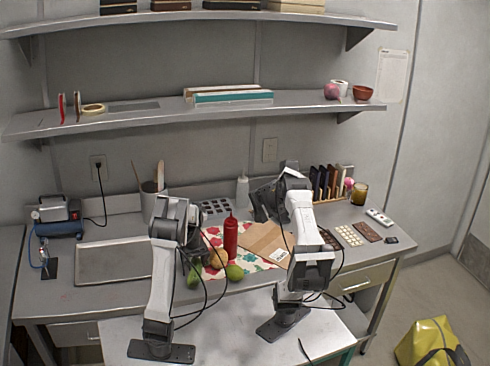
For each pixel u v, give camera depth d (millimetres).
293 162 1094
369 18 1645
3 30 1053
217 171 1840
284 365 1022
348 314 2092
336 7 1645
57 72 1375
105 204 1684
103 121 1292
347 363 1153
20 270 1313
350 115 1795
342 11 1664
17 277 1312
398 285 2590
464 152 2421
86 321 1199
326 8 1633
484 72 2157
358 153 2081
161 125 1642
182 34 1489
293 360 1039
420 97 2056
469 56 2050
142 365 983
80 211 1492
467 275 2660
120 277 1359
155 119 1352
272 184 1196
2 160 1439
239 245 1579
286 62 1699
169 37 1477
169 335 976
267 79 1708
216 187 1843
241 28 1558
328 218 1796
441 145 2298
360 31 1608
